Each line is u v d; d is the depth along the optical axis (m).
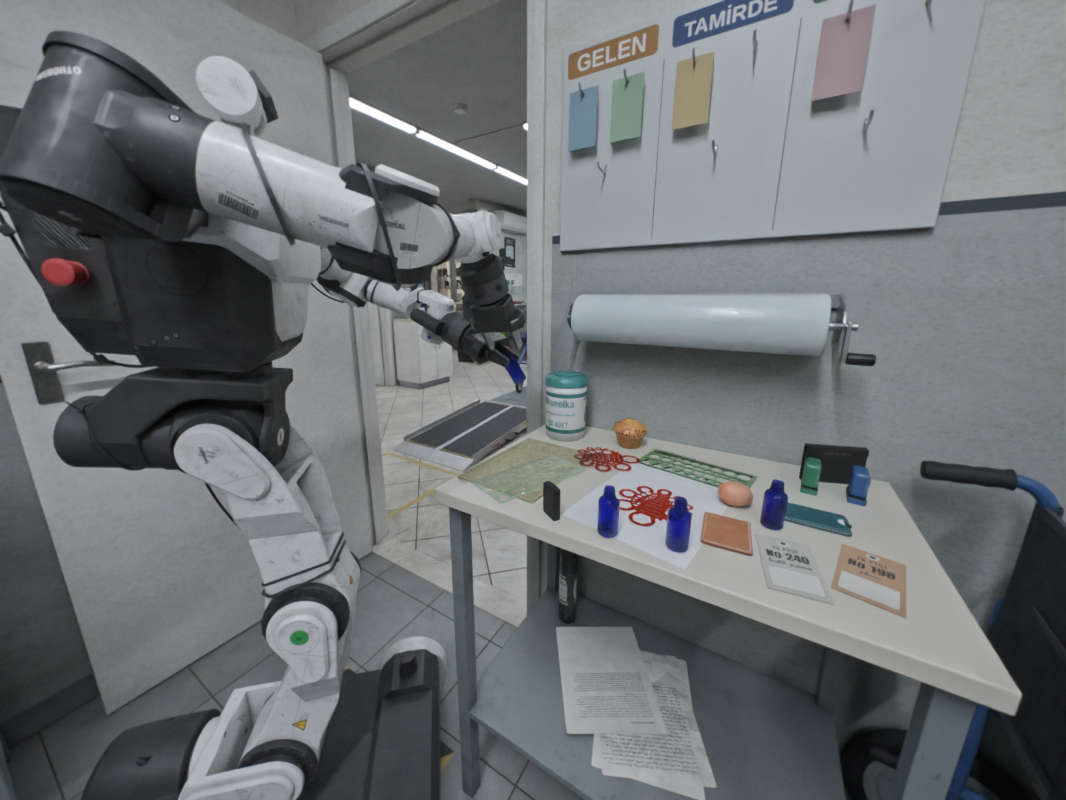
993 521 0.714
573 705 0.894
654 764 0.781
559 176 1.017
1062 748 0.507
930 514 0.759
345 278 1.009
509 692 0.924
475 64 2.498
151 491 1.141
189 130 0.364
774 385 0.854
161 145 0.356
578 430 0.995
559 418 0.983
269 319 0.568
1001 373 0.673
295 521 0.651
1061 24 0.575
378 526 1.890
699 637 1.060
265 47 1.236
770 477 0.802
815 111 0.722
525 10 2.022
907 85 0.656
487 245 0.664
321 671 0.687
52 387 0.957
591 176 0.959
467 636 0.839
